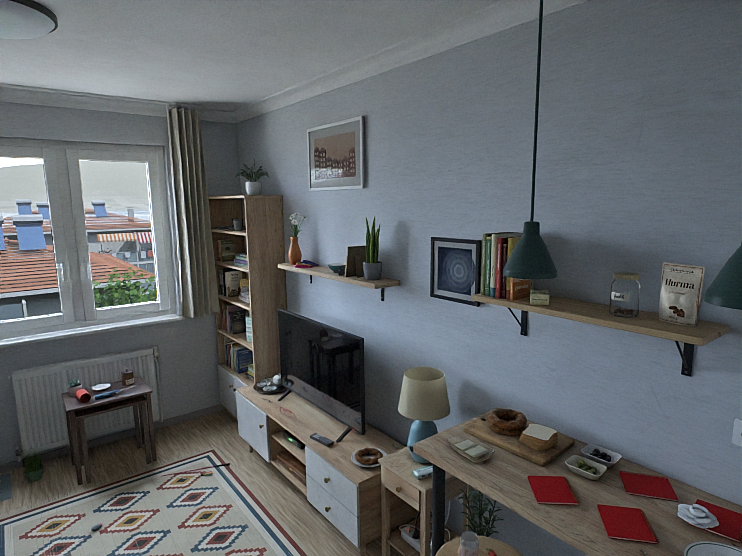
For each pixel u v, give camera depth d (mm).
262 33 2127
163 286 3885
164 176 3803
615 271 1655
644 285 1584
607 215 1655
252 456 3480
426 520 2101
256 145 3781
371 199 2692
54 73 2729
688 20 1404
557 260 1824
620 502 1455
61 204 3403
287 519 2784
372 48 2356
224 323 4083
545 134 1805
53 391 3358
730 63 1337
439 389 2170
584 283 1749
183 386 4028
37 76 2788
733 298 1053
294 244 3224
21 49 2302
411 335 2550
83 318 3577
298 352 3115
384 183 2586
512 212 1961
